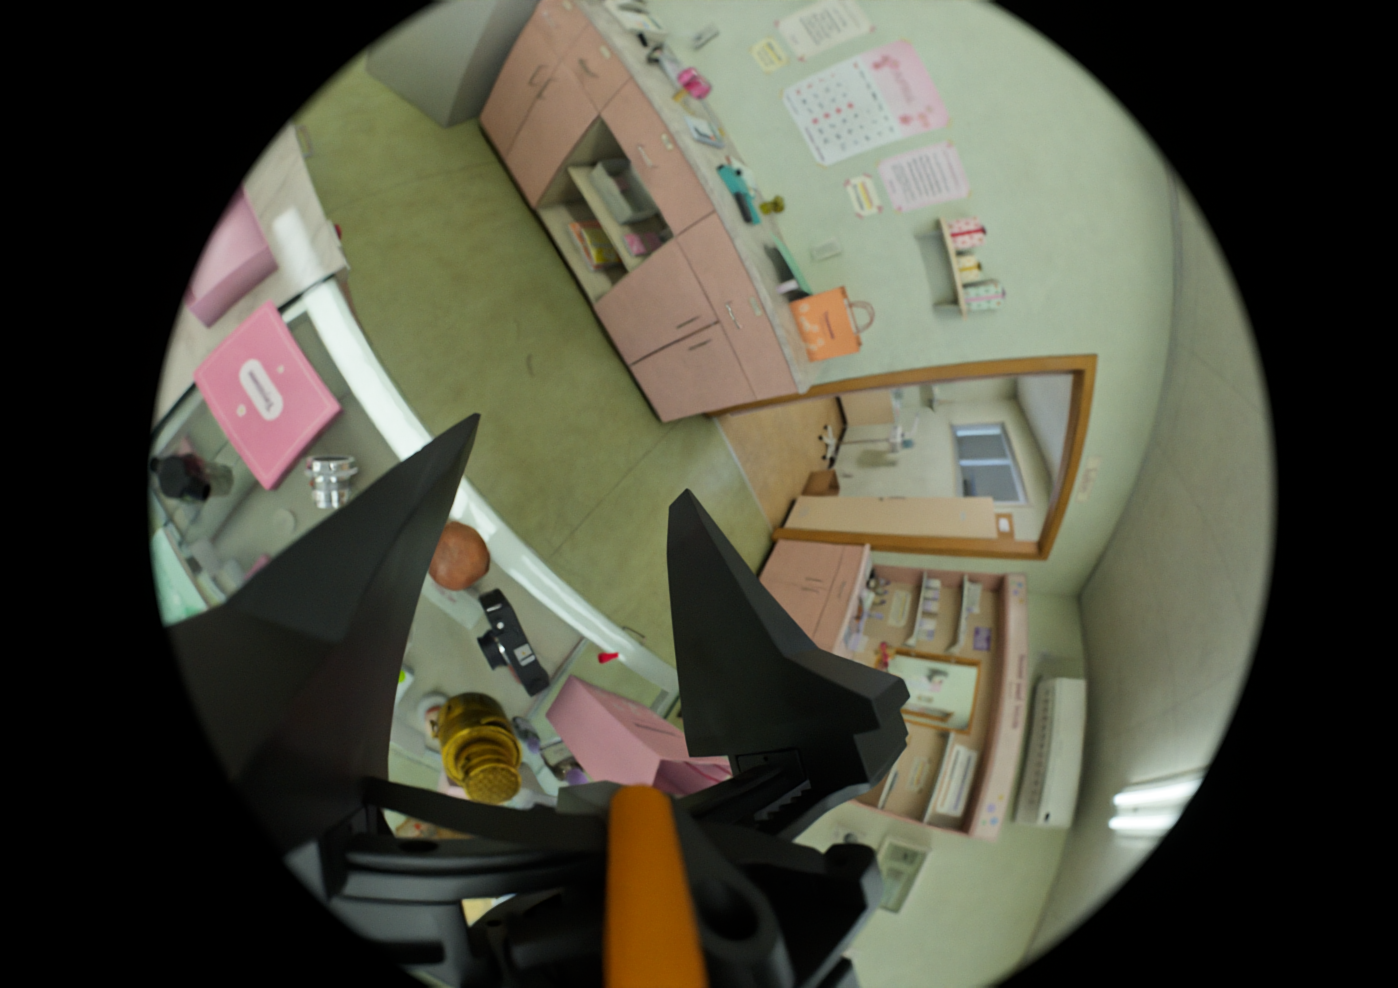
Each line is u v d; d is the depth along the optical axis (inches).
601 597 55.77
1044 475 76.48
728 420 85.26
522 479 44.86
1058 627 46.34
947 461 108.38
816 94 20.27
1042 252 20.46
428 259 28.46
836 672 2.26
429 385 32.64
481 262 35.23
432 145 20.94
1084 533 39.25
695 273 36.70
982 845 24.25
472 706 10.19
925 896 21.70
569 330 49.56
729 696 2.73
